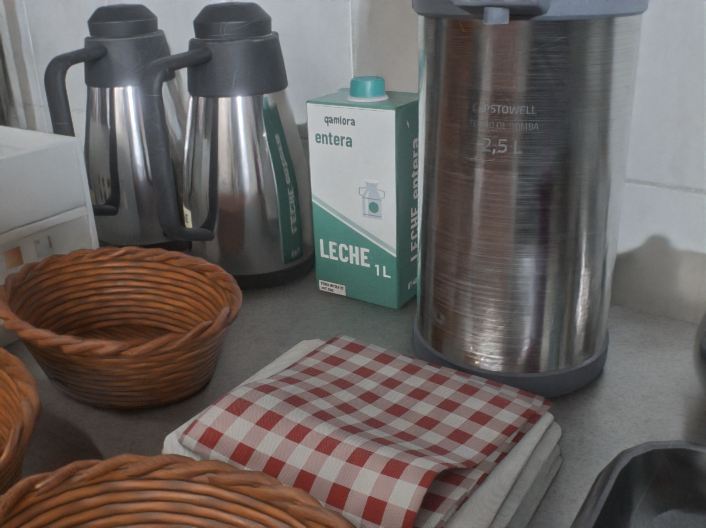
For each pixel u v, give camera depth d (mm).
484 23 413
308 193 706
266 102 647
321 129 617
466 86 434
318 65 775
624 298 667
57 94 664
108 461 345
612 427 471
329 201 639
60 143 608
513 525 371
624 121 449
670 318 610
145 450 465
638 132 607
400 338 595
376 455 355
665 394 504
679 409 487
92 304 615
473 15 412
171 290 604
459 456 374
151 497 348
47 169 602
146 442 473
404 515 320
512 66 415
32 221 600
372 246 631
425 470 337
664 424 472
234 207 658
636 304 662
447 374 456
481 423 405
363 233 631
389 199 604
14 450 360
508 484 367
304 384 438
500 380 496
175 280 601
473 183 454
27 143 664
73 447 469
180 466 345
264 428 387
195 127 656
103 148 737
